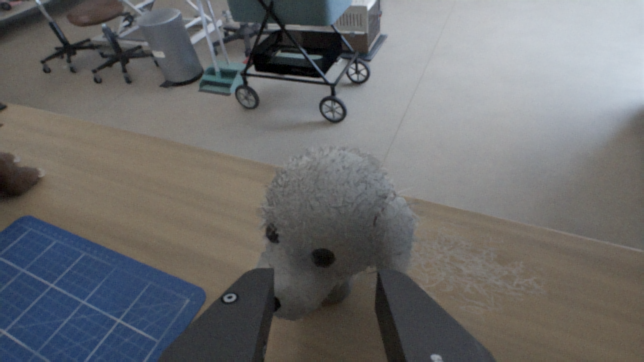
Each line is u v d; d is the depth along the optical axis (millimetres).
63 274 346
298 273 209
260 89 2013
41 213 417
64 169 476
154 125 1862
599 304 271
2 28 3490
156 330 294
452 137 1518
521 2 2494
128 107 2035
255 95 1774
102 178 452
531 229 326
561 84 1712
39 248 375
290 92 1950
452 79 1857
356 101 1809
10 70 2658
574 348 251
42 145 526
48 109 2130
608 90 1634
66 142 524
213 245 354
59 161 491
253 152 1599
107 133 530
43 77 2491
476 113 1622
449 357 124
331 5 1356
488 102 1673
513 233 325
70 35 3095
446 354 125
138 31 2968
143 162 467
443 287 295
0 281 349
